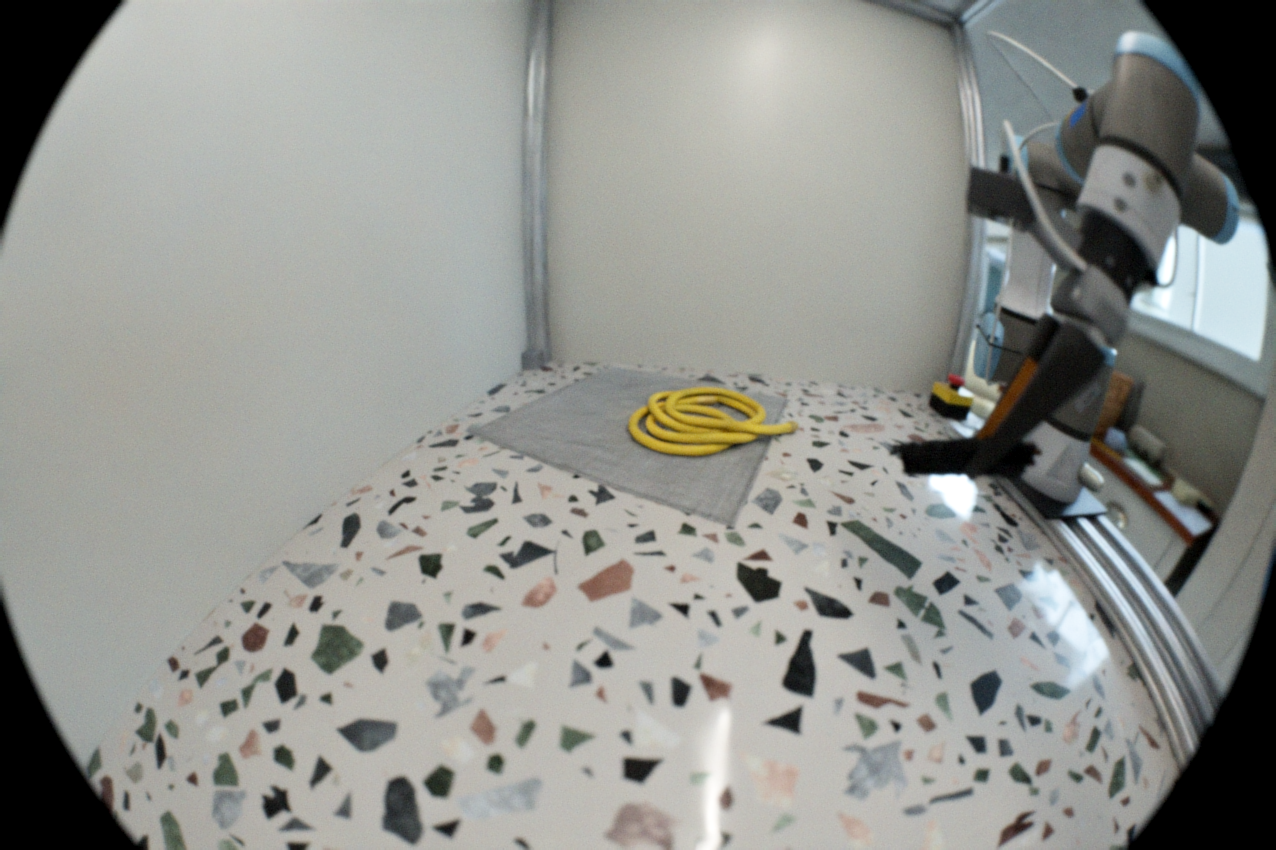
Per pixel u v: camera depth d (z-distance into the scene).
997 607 0.182
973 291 0.538
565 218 0.698
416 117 0.331
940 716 0.124
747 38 0.460
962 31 0.268
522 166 0.629
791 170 0.572
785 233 0.628
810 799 0.104
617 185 0.652
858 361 0.694
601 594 0.251
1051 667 0.109
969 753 0.091
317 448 0.298
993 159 0.922
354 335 0.337
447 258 0.480
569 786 0.122
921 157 0.482
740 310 0.710
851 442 0.470
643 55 0.517
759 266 0.666
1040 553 0.216
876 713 0.142
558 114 0.602
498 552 0.286
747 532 0.313
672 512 0.343
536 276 0.722
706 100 0.543
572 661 0.198
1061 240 0.086
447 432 0.491
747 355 0.744
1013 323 0.271
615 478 0.395
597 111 0.589
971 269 0.516
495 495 0.361
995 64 0.412
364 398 0.364
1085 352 0.077
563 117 0.604
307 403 0.282
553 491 0.372
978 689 0.128
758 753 0.136
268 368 0.231
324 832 0.054
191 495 0.149
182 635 0.107
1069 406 0.238
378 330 0.374
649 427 0.487
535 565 0.275
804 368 0.728
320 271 0.273
